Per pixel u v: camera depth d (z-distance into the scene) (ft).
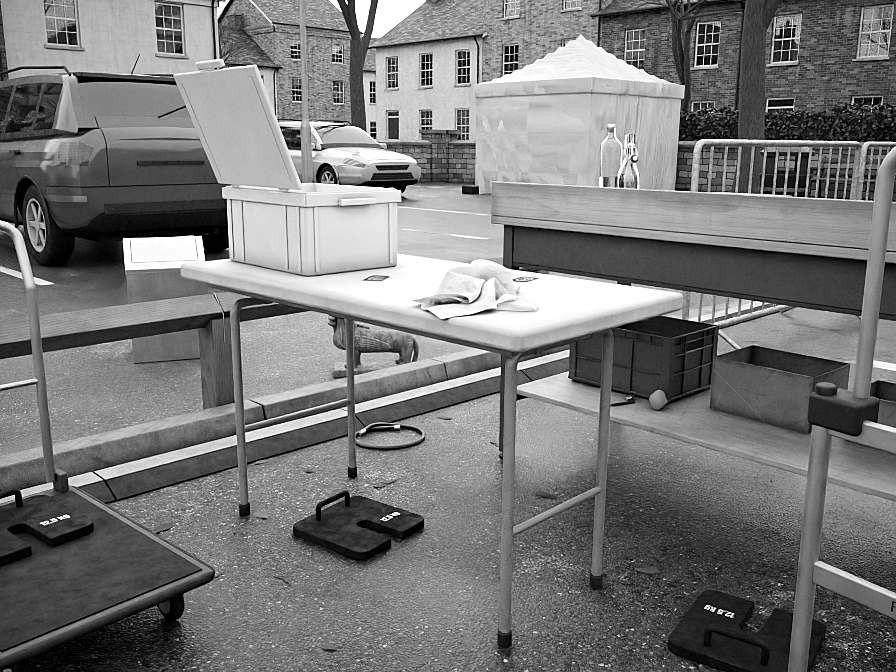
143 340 13.680
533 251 8.941
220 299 10.530
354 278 6.955
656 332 9.945
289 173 6.769
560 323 5.333
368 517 7.984
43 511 7.024
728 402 8.622
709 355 9.376
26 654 5.270
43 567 6.266
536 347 5.189
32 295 7.189
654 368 8.939
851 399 3.977
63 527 6.737
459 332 5.366
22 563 6.323
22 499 7.255
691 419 8.446
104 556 6.438
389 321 5.822
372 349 13.026
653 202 7.681
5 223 7.127
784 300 7.064
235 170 7.380
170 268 13.579
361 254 7.340
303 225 6.927
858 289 6.616
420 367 12.342
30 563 6.324
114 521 7.029
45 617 5.611
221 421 10.132
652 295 6.281
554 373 13.177
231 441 9.753
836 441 7.851
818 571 4.238
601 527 6.772
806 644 4.362
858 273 6.598
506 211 8.976
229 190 7.682
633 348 9.093
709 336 9.309
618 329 9.170
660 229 7.671
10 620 5.573
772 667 5.741
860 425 3.933
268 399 10.760
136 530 6.871
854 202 6.429
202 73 6.914
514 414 5.702
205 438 9.972
